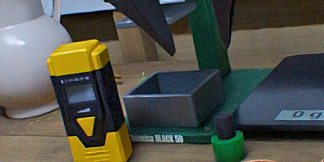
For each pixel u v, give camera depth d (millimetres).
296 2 900
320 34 901
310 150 593
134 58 1027
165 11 682
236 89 760
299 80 724
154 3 561
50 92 852
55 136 782
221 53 797
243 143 605
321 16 890
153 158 653
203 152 640
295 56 811
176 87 757
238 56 978
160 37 557
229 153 599
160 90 770
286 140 627
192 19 782
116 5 535
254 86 756
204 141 656
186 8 677
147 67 977
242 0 939
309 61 780
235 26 961
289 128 614
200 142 659
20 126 842
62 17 1118
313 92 680
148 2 552
